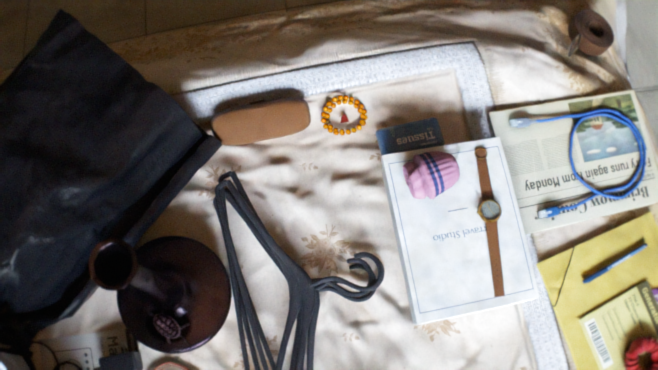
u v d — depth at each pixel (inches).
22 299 30.92
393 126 38.54
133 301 33.82
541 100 38.89
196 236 37.03
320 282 35.12
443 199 35.38
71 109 32.91
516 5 42.52
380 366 34.74
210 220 37.34
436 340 35.18
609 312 34.95
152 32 63.68
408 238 34.67
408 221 34.97
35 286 31.28
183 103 38.09
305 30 41.43
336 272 36.42
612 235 36.62
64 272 32.74
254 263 36.56
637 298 35.15
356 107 38.78
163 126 33.64
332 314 35.66
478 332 35.31
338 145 38.82
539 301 35.83
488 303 33.54
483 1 43.29
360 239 37.02
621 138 38.18
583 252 36.34
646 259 36.07
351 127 39.16
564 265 36.12
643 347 33.41
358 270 36.46
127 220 36.45
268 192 37.89
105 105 32.83
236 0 64.80
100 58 33.77
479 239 34.68
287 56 39.15
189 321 33.44
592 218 37.08
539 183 37.48
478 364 34.73
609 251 36.31
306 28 41.59
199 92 37.99
